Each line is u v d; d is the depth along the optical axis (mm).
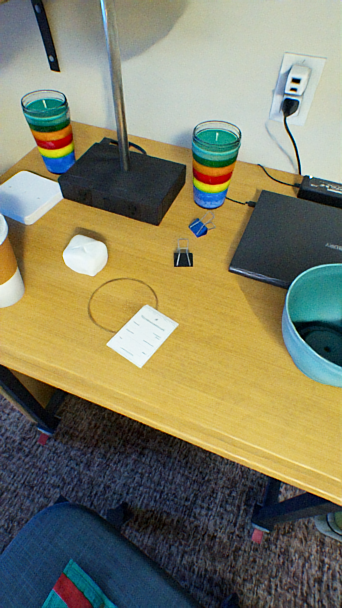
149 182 644
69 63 769
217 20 611
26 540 574
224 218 662
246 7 586
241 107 706
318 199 684
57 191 664
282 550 976
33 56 789
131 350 490
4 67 839
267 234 612
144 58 702
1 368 747
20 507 1019
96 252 545
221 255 606
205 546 975
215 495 1050
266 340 509
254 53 627
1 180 713
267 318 532
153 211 614
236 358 491
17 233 625
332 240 606
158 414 470
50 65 784
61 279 566
